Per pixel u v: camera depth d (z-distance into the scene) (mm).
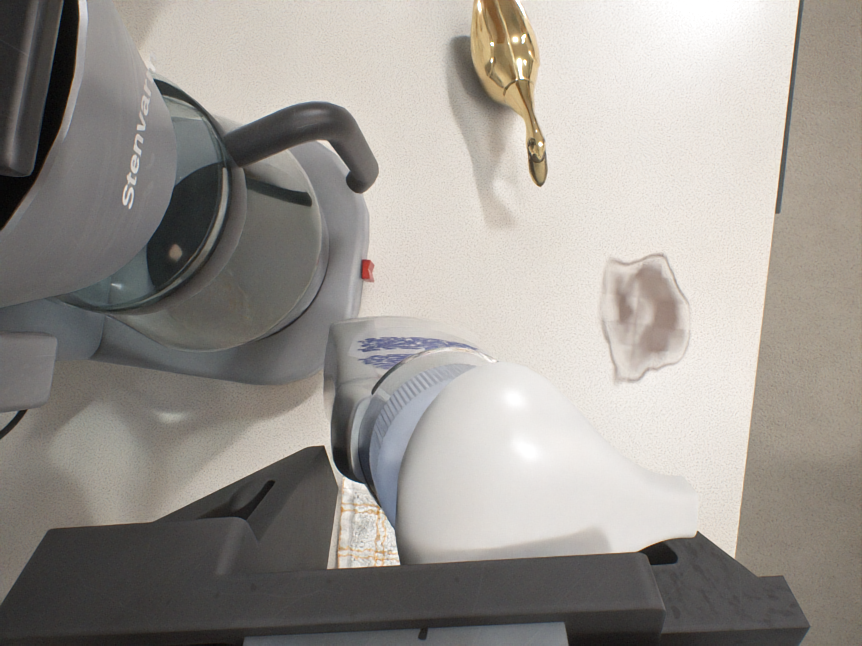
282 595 70
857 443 1261
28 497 423
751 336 402
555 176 415
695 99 413
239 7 435
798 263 1289
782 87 410
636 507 78
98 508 420
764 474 1268
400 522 76
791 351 1280
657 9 418
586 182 414
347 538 405
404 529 76
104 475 421
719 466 398
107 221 159
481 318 413
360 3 431
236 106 431
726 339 403
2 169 86
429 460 74
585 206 413
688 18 417
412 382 105
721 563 92
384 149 423
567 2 422
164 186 191
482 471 73
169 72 436
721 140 411
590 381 406
